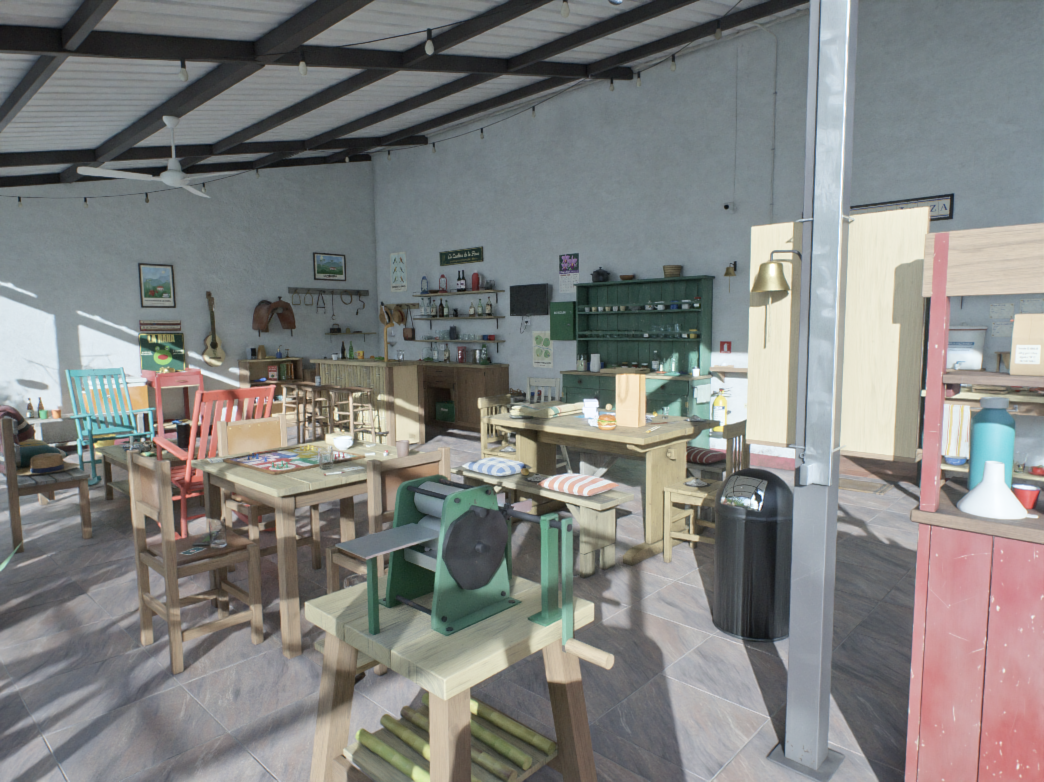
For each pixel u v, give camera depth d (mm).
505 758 1623
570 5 4519
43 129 5436
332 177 9955
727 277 6554
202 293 8697
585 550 3639
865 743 2197
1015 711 1635
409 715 1766
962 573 1688
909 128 5375
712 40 6405
